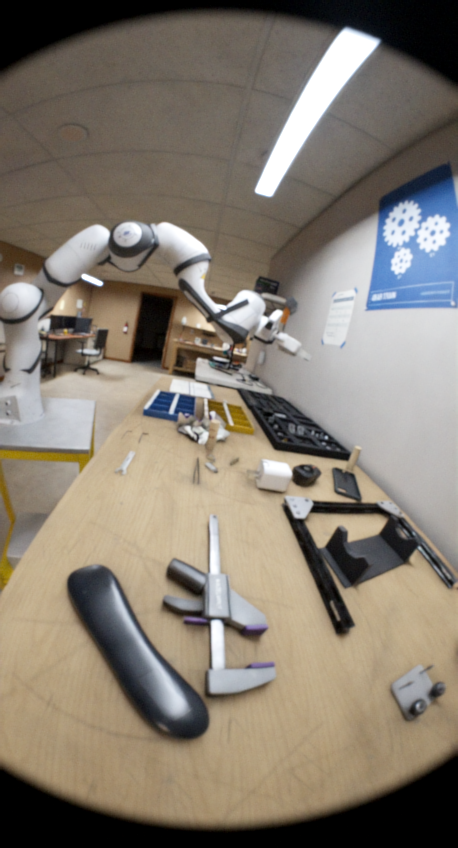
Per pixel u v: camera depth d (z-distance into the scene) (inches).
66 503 12.74
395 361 25.38
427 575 11.23
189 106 17.68
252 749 2.68
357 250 33.65
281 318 28.73
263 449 28.02
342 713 3.74
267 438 31.60
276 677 5.89
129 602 8.31
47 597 6.93
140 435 24.25
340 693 4.76
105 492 14.90
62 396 119.88
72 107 12.04
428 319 19.70
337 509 18.33
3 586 21.86
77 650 5.34
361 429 30.75
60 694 3.28
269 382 76.14
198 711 3.84
